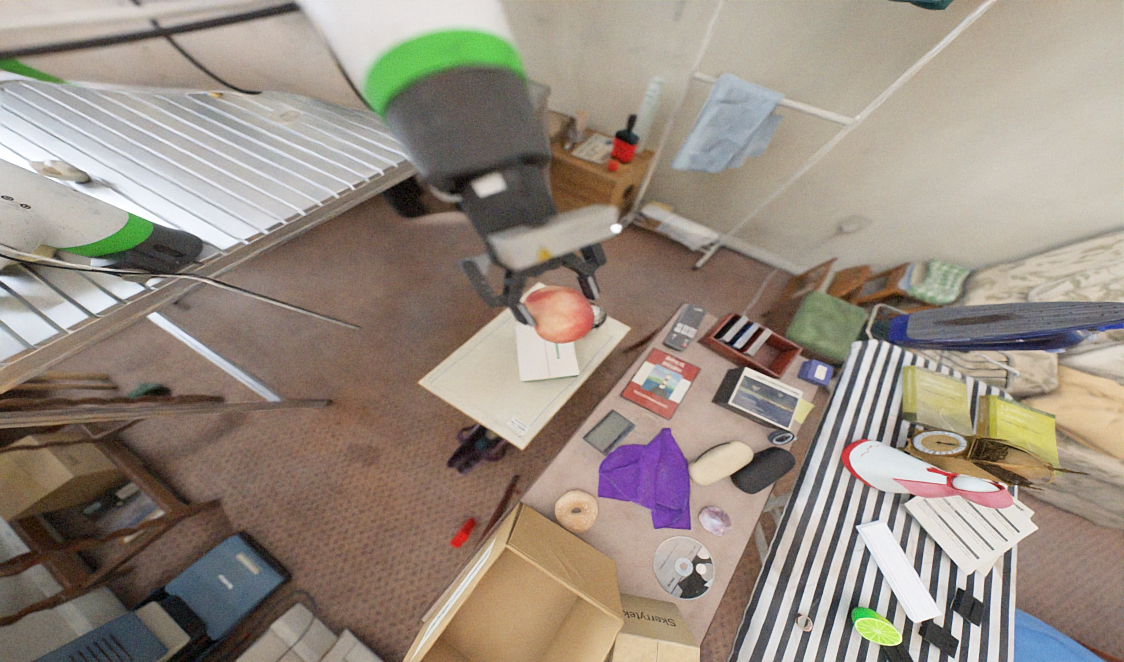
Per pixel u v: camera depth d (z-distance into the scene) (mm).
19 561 825
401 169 729
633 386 600
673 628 398
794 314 1186
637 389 598
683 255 1702
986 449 447
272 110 786
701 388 619
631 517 502
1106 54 656
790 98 1004
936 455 471
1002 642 409
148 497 936
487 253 220
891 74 841
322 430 1155
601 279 1586
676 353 655
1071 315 464
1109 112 718
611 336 666
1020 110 782
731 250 1741
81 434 1049
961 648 404
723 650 915
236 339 1315
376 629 896
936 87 820
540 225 159
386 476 1091
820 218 1322
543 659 404
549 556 375
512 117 147
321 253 1570
